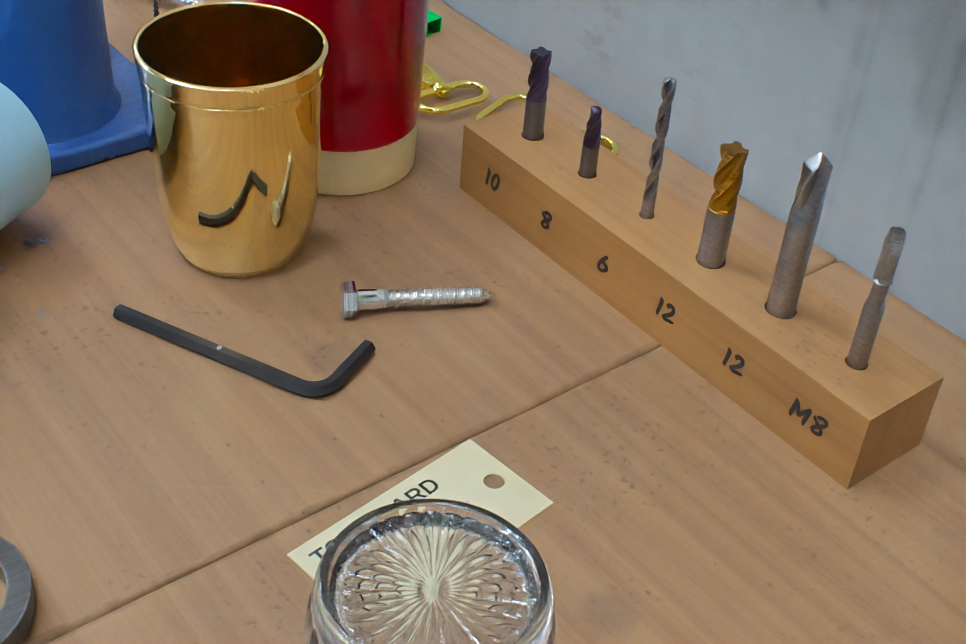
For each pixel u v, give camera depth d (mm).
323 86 563
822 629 462
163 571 461
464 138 648
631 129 724
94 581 456
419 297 581
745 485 515
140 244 610
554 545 484
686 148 710
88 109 655
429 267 612
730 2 650
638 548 485
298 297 587
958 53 558
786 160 656
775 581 478
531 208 622
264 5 583
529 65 774
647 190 584
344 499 495
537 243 628
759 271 565
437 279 605
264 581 461
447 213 647
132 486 492
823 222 650
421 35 625
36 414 518
